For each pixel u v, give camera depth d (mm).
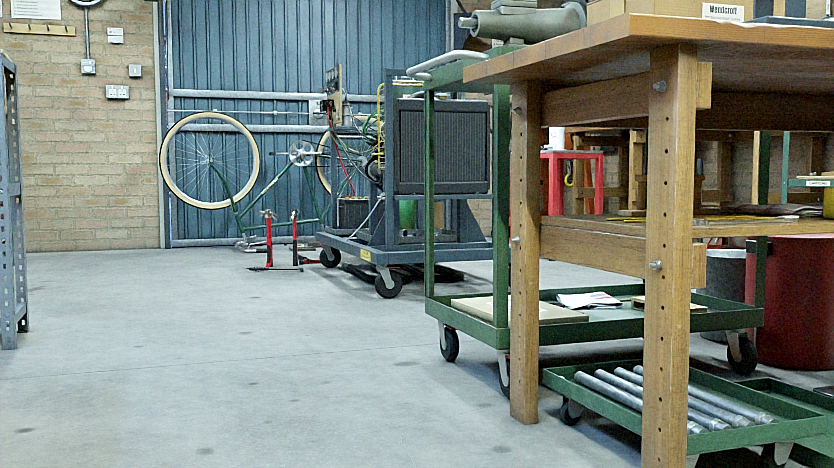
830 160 3947
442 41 6068
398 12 5929
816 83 1656
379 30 5891
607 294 2339
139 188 5418
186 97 5461
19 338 2514
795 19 1191
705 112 1807
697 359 2203
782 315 2091
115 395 1866
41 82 5158
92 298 3312
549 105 1558
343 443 1530
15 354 2292
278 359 2220
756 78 1563
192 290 3528
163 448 1505
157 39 5378
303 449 1498
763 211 1581
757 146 3822
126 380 2000
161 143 5442
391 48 5934
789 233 1317
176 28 5402
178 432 1598
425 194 2202
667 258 1164
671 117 1145
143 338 2508
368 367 2125
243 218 5660
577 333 1837
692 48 1132
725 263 2361
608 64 1352
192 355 2272
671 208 1151
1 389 1921
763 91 1819
